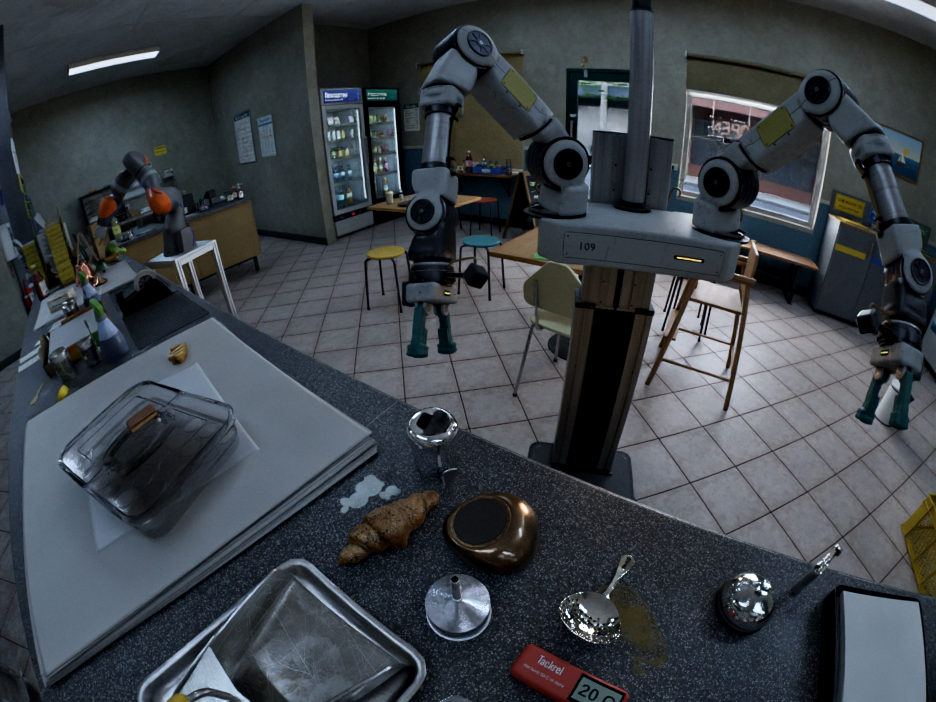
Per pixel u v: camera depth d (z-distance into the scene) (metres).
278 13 3.203
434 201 0.516
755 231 3.319
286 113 4.046
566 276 1.543
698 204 0.645
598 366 1.096
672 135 3.380
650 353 2.405
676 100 3.157
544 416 1.956
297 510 0.514
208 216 3.300
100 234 1.880
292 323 2.933
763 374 2.137
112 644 0.287
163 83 4.055
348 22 4.107
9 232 2.329
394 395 2.142
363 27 4.478
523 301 3.099
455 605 0.367
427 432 0.541
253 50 3.815
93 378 0.819
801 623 0.299
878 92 1.754
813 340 2.470
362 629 0.372
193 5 2.248
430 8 3.904
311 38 3.389
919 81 1.352
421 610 0.399
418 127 5.100
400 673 0.330
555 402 2.044
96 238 2.080
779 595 0.342
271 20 3.378
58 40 1.517
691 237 0.619
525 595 0.411
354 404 0.730
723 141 3.103
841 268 2.533
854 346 2.362
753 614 0.304
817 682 0.225
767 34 2.210
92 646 0.266
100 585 0.341
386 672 0.301
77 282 1.500
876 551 0.957
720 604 0.347
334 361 2.449
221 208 3.369
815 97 0.354
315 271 3.930
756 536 1.218
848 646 0.220
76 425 0.625
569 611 0.376
